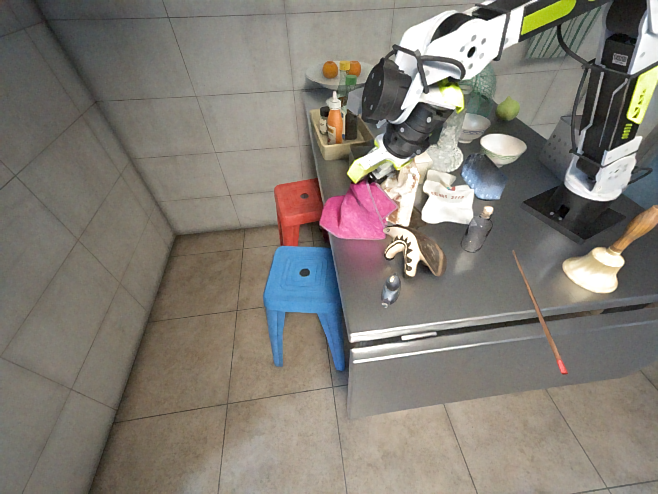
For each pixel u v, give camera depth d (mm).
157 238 1491
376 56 1174
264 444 997
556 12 319
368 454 973
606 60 425
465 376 585
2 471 696
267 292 884
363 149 745
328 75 1066
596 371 679
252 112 1263
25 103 856
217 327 1298
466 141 885
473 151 854
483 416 1044
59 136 959
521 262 564
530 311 492
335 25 1083
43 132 902
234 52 1100
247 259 1570
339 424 1032
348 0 1037
